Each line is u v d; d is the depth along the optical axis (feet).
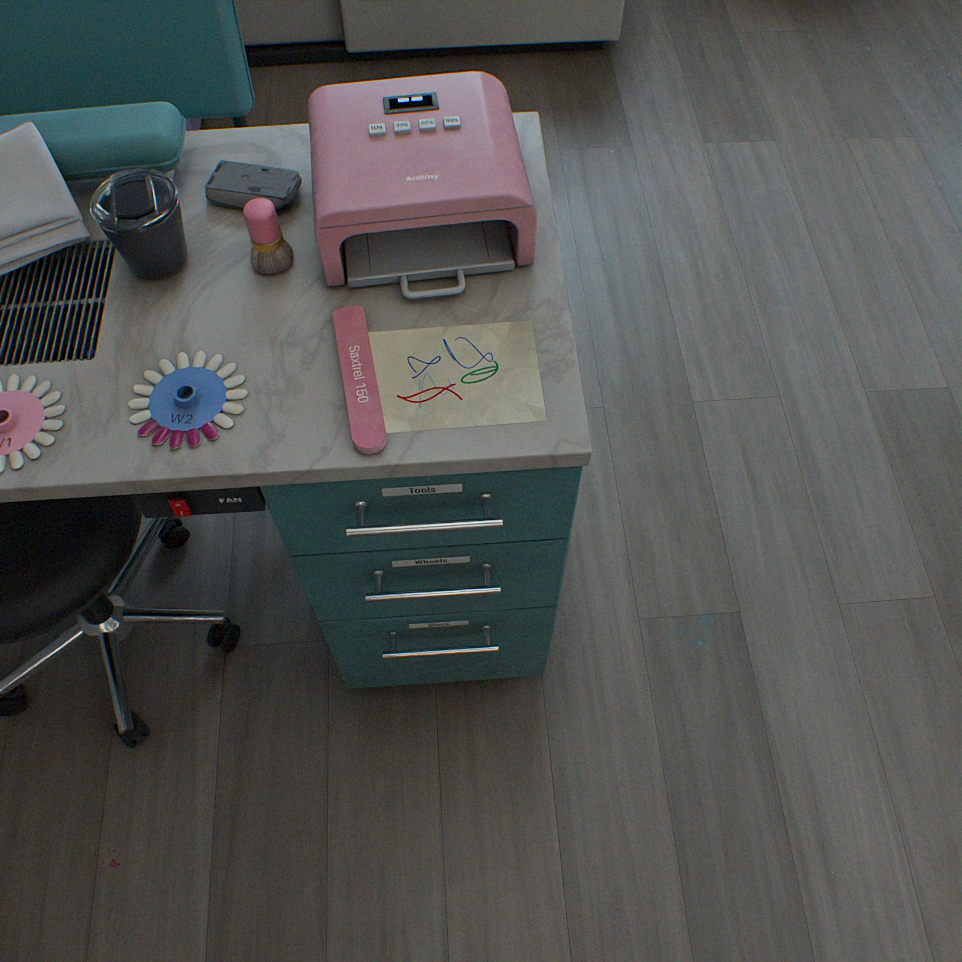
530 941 4.351
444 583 3.653
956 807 4.650
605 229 6.763
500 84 3.260
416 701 4.960
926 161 7.162
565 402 2.920
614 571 5.350
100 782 4.736
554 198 6.932
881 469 5.698
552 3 7.364
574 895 4.457
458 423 2.879
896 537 5.455
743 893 4.454
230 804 4.682
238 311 3.119
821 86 7.638
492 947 4.339
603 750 4.821
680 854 4.551
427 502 3.066
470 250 3.221
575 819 4.642
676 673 5.034
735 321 6.311
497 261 3.161
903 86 7.649
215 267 3.224
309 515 3.086
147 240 2.975
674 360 6.138
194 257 3.250
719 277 6.519
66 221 3.214
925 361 6.134
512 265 3.169
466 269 3.155
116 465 2.806
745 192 6.967
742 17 8.143
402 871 4.517
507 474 2.943
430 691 4.989
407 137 3.044
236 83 4.416
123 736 4.707
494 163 2.978
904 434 5.832
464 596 3.781
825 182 7.028
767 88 7.618
